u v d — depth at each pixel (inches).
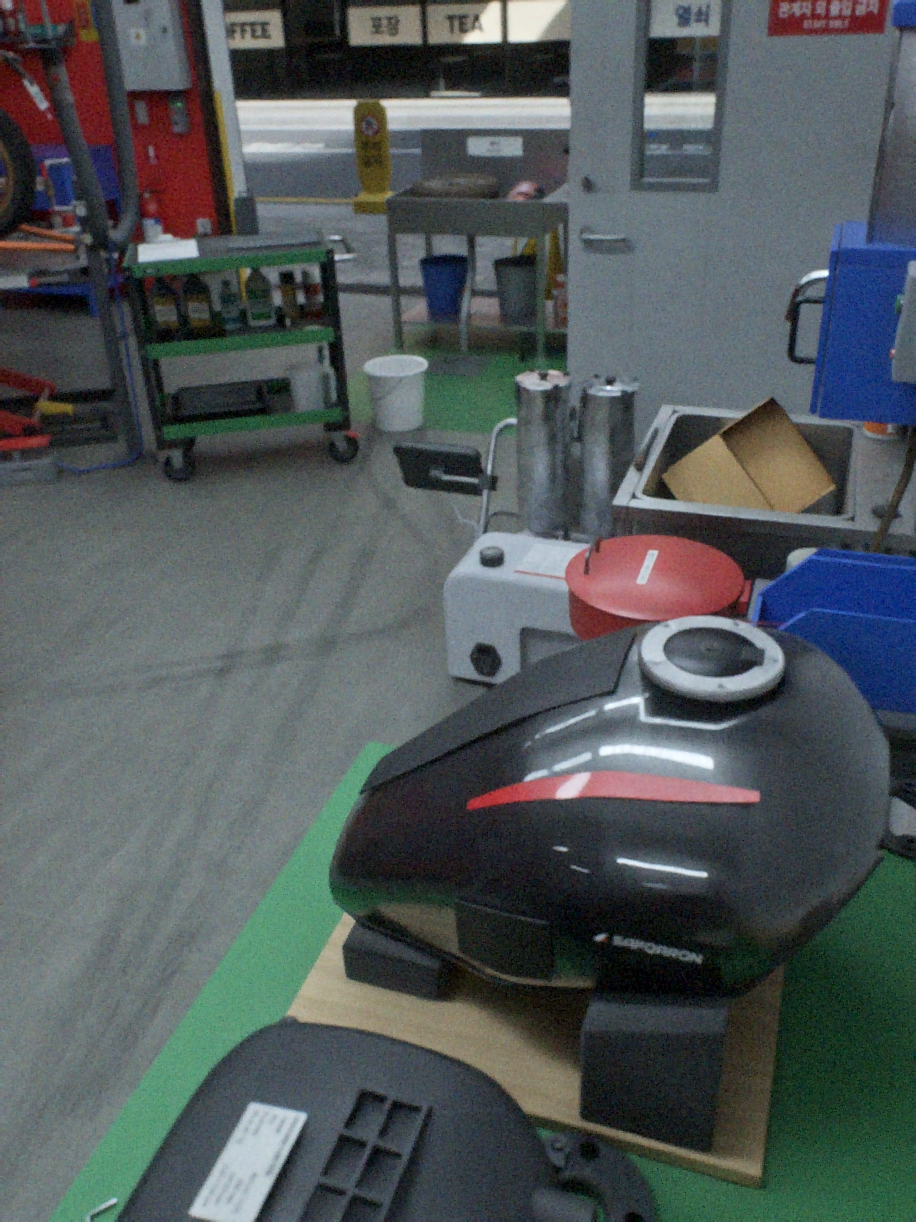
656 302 132.42
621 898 30.23
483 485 129.68
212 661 124.05
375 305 258.48
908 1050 36.65
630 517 77.31
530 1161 25.97
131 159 162.32
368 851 37.49
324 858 45.82
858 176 118.59
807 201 121.46
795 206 122.11
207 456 178.77
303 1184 25.32
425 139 224.31
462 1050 36.51
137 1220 24.85
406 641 126.18
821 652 35.11
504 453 174.90
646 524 78.55
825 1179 32.88
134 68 241.10
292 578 140.72
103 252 176.84
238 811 101.22
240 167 257.43
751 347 131.39
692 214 126.07
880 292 52.61
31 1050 79.11
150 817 100.97
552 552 113.29
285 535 151.84
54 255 176.37
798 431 88.07
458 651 115.77
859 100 115.03
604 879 30.46
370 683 118.89
